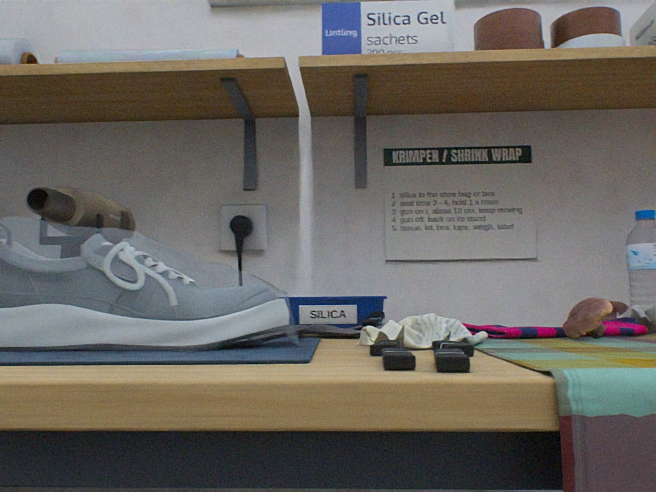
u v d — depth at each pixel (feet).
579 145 3.371
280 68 2.750
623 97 3.174
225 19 3.564
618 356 1.386
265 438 1.138
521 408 1.009
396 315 3.319
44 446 1.157
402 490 3.215
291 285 3.368
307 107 3.478
